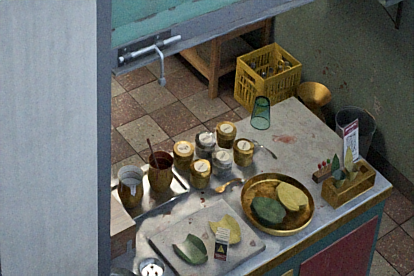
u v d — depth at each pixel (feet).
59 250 5.924
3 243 5.570
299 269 9.723
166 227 9.516
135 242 9.234
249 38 17.510
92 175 5.765
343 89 15.304
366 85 14.702
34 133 5.285
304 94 15.600
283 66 16.548
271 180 10.115
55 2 4.898
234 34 16.113
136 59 5.689
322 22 15.287
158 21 5.686
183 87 16.873
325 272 10.116
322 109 16.027
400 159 14.432
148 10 5.585
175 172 10.118
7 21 4.762
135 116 16.143
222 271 8.944
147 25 5.644
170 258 9.068
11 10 4.742
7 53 4.870
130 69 5.626
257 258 9.180
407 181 14.420
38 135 5.312
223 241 8.905
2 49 4.835
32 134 5.279
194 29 5.890
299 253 9.575
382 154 14.829
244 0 6.055
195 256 9.087
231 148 10.561
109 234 6.330
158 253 9.196
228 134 10.425
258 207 9.644
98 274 6.471
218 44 15.932
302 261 9.702
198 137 10.372
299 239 9.401
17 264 5.740
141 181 9.527
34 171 5.436
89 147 5.624
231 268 9.018
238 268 9.070
